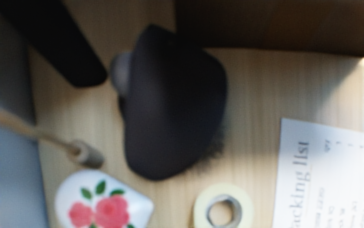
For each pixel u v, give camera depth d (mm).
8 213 118
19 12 75
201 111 118
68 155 122
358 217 181
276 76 151
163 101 105
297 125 159
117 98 142
